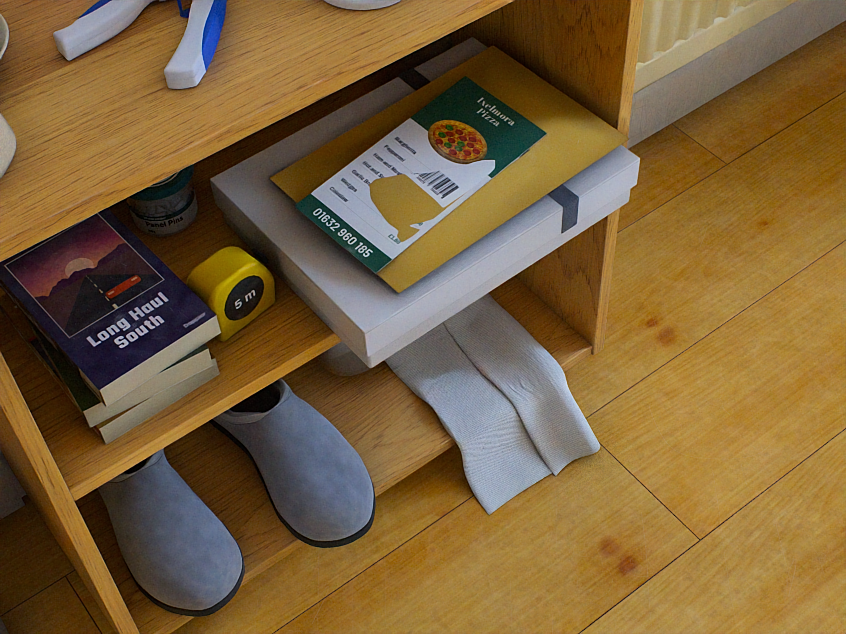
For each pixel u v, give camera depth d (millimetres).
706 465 1348
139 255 1024
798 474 1336
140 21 894
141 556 1169
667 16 1403
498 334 1363
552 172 1069
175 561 1159
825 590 1249
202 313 981
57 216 773
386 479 1268
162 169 803
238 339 1047
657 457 1357
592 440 1341
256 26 884
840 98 1722
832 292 1498
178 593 1153
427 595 1262
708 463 1350
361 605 1258
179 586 1152
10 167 800
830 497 1317
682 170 1643
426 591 1265
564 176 1066
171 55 867
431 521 1317
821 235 1559
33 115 832
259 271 1027
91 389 956
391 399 1333
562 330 1384
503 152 1070
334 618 1250
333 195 1044
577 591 1258
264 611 1258
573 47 1113
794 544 1283
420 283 1007
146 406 988
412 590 1266
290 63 856
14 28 894
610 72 1086
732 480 1335
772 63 1775
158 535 1171
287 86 841
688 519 1307
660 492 1329
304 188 1071
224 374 1024
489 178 1054
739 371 1428
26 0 915
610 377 1429
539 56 1166
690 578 1263
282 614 1255
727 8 1467
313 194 1046
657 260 1542
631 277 1526
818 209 1588
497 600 1256
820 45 1797
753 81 1752
